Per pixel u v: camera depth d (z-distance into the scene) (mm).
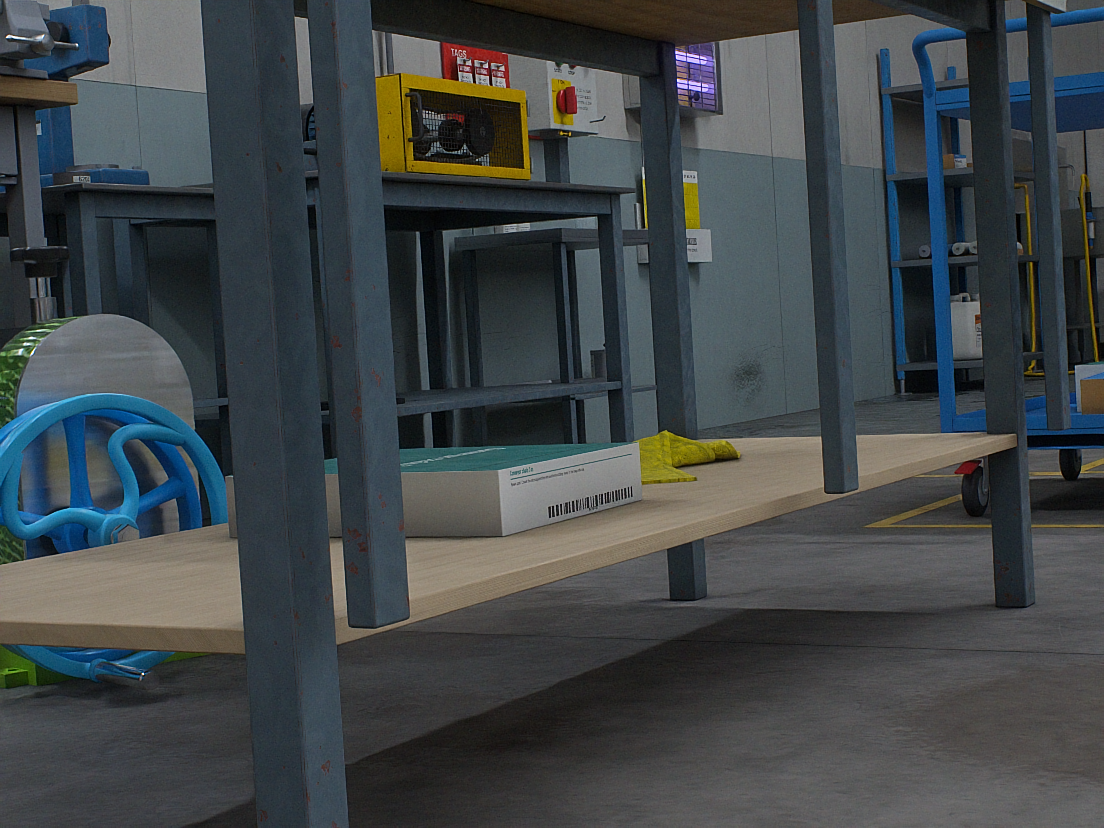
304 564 1233
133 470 2566
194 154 4717
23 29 3188
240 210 1222
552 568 1509
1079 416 3575
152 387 2586
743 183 7527
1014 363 2584
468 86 4499
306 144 4360
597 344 6461
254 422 1228
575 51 2599
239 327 1229
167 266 4619
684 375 2840
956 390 8949
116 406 2409
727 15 2613
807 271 8060
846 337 1891
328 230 1191
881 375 8778
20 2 3211
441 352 5451
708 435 6734
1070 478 4300
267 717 1240
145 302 4396
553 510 1785
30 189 3341
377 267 1207
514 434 5980
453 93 4442
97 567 1653
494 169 4588
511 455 1873
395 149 4281
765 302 7675
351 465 1194
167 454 2526
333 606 1259
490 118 4712
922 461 2260
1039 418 3614
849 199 8501
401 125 4268
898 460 2262
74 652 2444
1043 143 2544
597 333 6464
